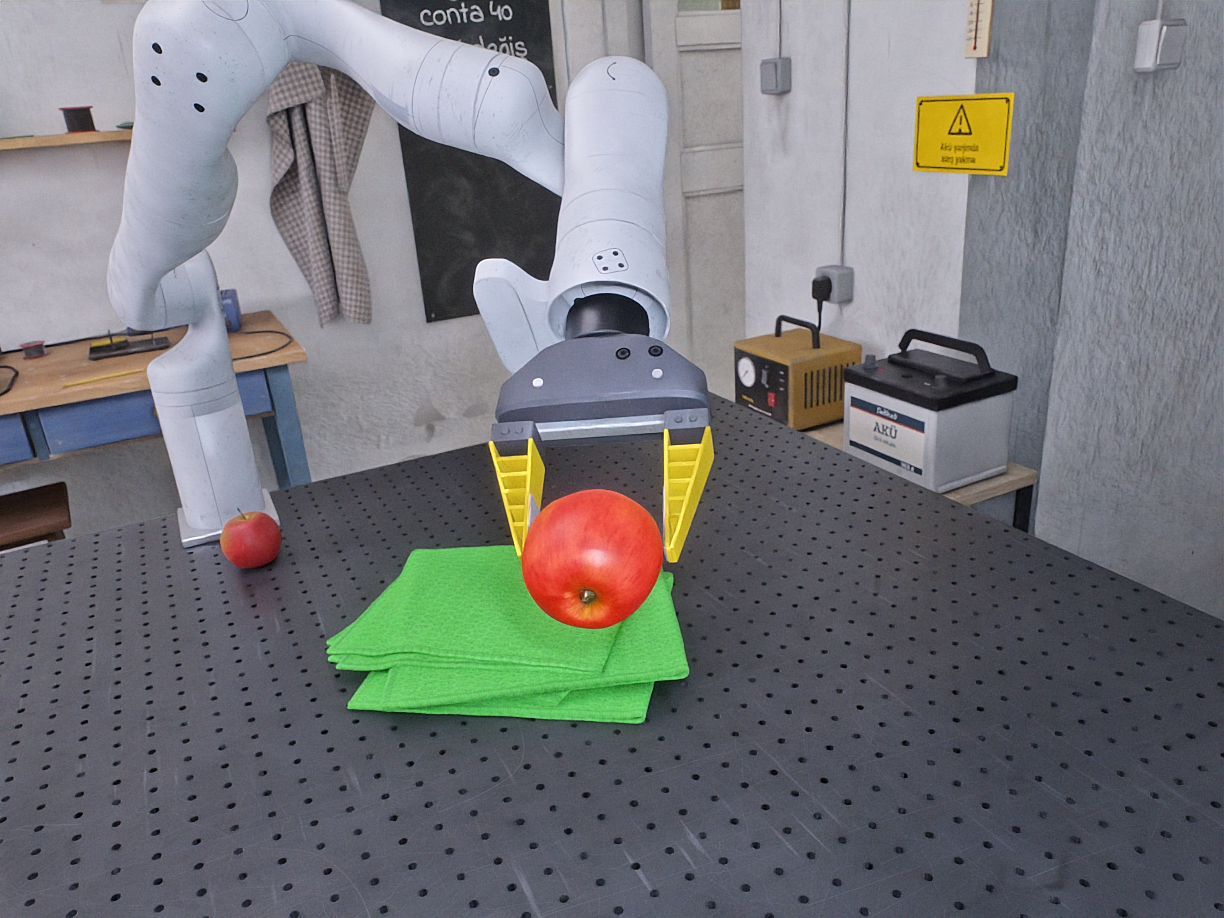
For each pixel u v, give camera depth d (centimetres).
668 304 54.3
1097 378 149.2
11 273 220.3
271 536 100.4
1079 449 152.7
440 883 58.6
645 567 42.6
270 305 249.6
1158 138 138.1
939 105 150.6
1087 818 60.0
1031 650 77.5
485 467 125.0
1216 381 165.3
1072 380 146.4
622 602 42.4
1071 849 57.7
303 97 229.1
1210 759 64.2
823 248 185.3
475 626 81.3
